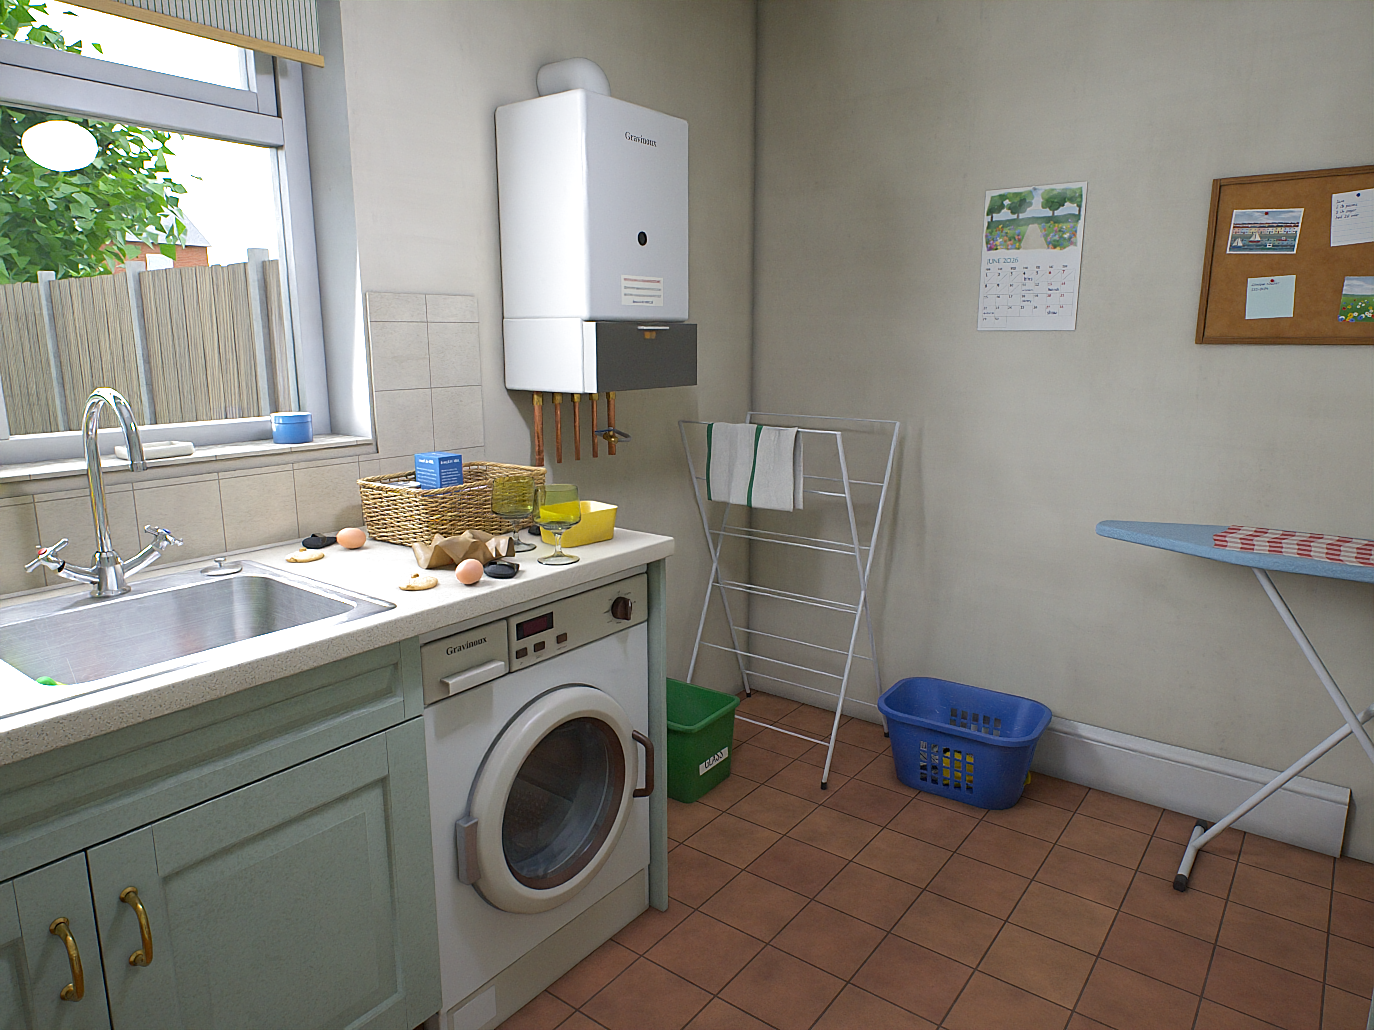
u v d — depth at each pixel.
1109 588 2.577
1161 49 2.291
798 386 3.090
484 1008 1.716
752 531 3.305
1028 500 2.677
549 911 1.828
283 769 1.305
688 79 2.722
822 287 2.975
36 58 1.573
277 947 1.324
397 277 2.004
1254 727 2.409
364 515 1.886
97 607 1.442
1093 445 2.542
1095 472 2.550
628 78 2.515
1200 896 2.161
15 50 1.548
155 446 1.726
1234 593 2.387
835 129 2.858
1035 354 2.598
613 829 1.896
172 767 1.174
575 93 1.990
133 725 1.125
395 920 1.496
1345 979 1.884
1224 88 2.224
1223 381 2.325
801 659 3.264
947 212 2.686
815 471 3.103
